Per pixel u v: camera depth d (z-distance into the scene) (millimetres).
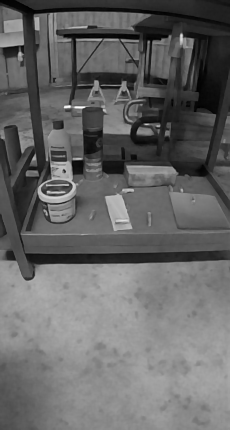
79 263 740
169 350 534
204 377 478
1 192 489
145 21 1194
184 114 1196
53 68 3119
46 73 3160
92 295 654
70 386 466
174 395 451
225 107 733
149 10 546
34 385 461
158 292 665
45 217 652
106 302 638
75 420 409
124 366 505
